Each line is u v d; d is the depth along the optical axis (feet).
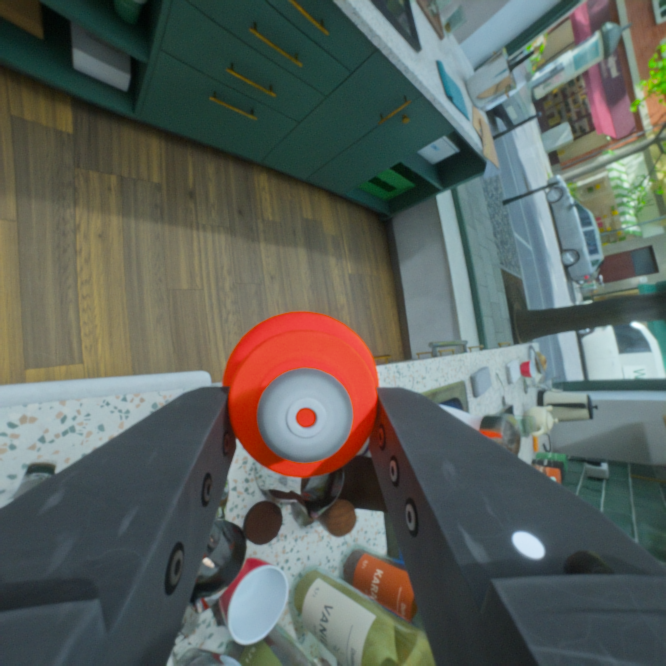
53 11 3.164
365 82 3.527
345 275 6.443
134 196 3.817
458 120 4.222
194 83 3.278
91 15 2.648
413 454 0.229
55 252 3.139
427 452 0.231
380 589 1.248
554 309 14.125
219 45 2.888
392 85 3.595
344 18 2.755
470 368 2.872
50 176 3.194
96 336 3.313
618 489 3.483
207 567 0.917
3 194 2.906
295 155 4.865
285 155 4.836
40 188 3.117
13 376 2.757
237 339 4.570
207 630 1.008
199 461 0.221
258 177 5.300
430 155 5.844
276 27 2.779
